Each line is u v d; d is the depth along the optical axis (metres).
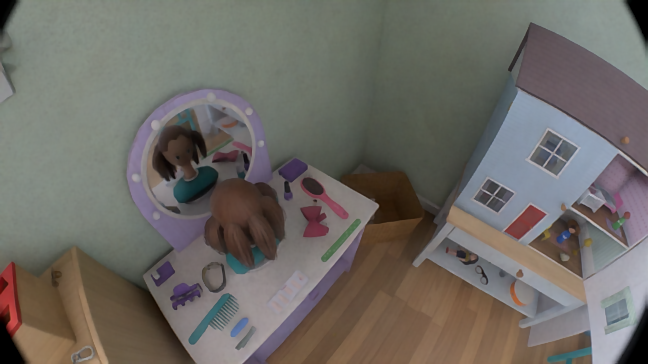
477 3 0.614
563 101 0.388
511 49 0.629
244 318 0.433
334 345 0.855
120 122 0.327
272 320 0.442
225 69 0.472
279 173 0.772
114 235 0.393
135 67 0.305
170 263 0.519
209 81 0.455
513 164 0.579
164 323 0.455
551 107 0.412
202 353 0.366
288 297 0.471
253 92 0.578
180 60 0.373
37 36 0.132
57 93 0.201
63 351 0.143
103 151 0.317
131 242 0.441
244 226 0.384
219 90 0.444
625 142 0.267
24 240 0.196
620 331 0.226
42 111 0.188
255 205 0.392
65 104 0.221
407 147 1.277
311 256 0.566
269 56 0.556
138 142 0.343
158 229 0.459
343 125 1.111
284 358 0.804
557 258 0.600
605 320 0.310
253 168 0.661
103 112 0.289
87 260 0.309
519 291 0.816
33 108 0.172
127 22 0.249
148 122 0.344
